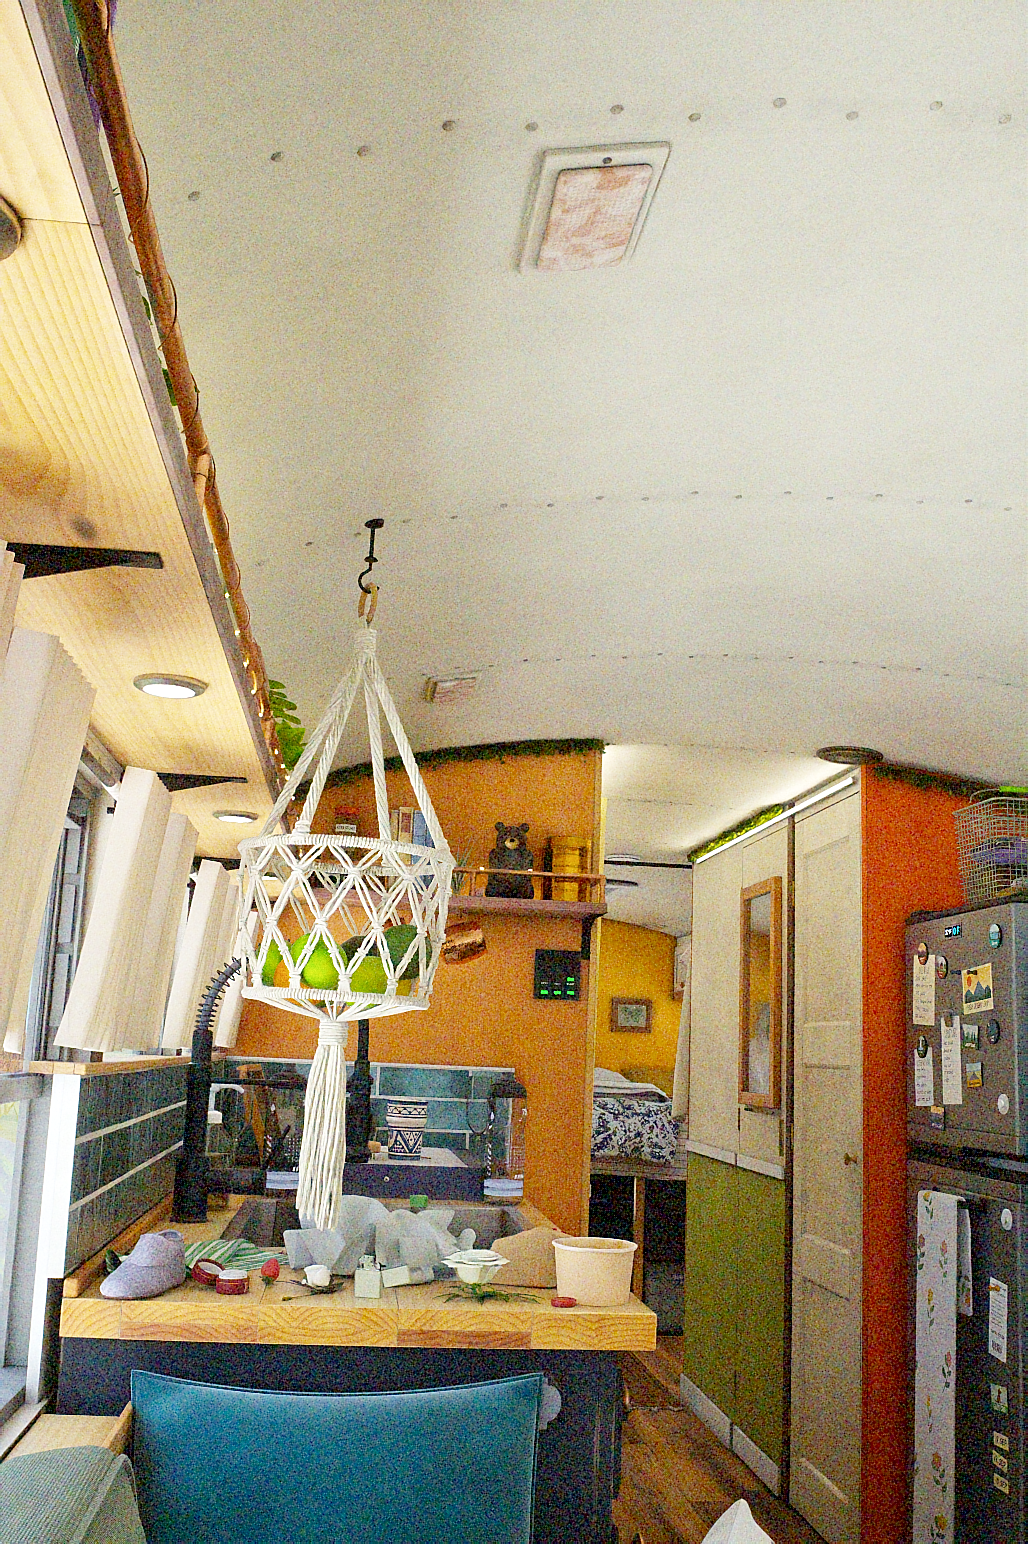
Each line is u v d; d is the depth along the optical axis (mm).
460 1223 2380
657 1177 5873
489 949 3191
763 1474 3763
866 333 1400
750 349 1419
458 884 3110
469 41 903
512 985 3182
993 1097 2775
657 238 1192
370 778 3230
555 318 1306
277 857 1715
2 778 929
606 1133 5850
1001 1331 2662
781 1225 3804
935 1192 2920
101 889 1391
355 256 1124
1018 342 1425
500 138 1013
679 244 1206
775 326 1375
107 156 888
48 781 1012
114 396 675
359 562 1857
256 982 1543
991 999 2814
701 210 1157
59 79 447
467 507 1750
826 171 1119
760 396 1531
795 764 3522
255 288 1121
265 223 1038
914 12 938
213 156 938
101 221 527
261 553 1699
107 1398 1406
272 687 2008
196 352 1178
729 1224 4317
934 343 1426
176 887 1751
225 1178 2051
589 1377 1467
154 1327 1411
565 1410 1454
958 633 2411
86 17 518
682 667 2679
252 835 2124
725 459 1700
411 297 1213
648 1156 5842
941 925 3086
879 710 2950
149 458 748
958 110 1049
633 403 1519
